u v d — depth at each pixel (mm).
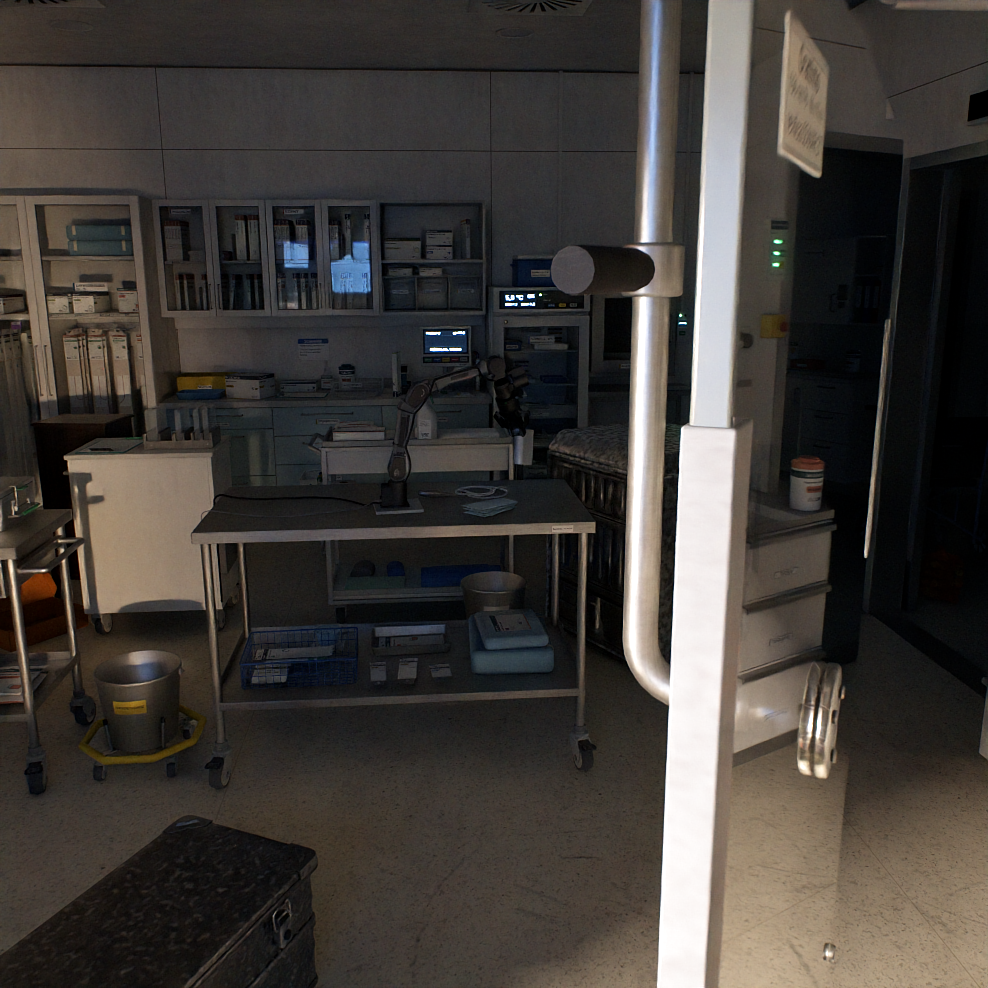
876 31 4500
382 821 2960
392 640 3604
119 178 6134
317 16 4863
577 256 427
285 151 6183
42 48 5523
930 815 2976
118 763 3131
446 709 3713
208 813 3009
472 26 5079
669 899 277
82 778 3221
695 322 239
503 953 2385
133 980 1830
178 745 3213
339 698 3142
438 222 6331
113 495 4279
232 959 1970
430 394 3149
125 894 2083
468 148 6278
